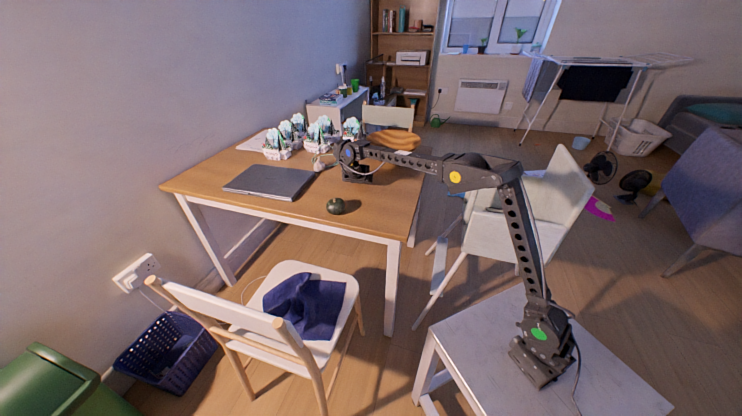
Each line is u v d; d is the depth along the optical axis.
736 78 2.704
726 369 1.157
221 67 1.308
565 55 3.009
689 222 1.451
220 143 1.380
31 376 0.699
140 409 1.069
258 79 1.564
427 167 0.664
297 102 1.995
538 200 1.099
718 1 2.458
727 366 1.167
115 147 0.947
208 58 1.233
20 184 0.750
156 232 1.140
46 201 0.805
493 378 0.622
